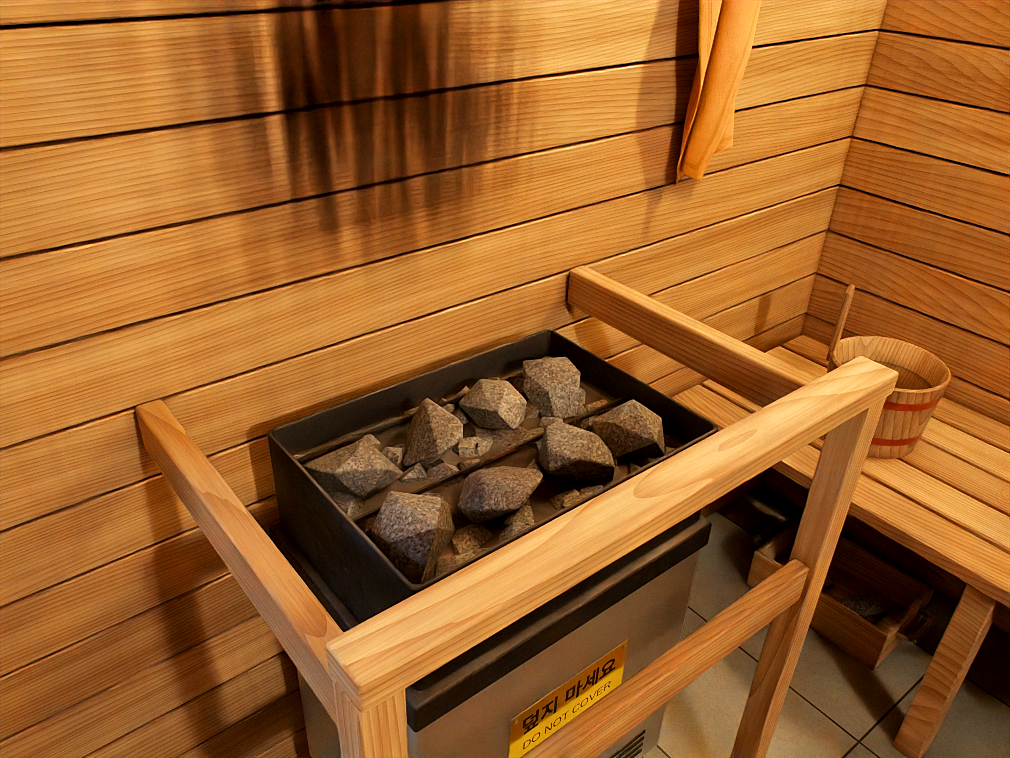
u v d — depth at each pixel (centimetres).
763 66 134.9
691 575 110.4
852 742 146.6
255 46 81.9
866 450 97.1
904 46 149.3
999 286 149.2
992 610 123.1
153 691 110.6
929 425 154.2
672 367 157.9
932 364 146.1
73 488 90.3
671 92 123.6
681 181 135.4
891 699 154.7
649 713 92.1
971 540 127.0
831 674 159.2
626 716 88.2
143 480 95.9
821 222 169.9
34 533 89.8
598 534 67.1
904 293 163.7
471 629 59.1
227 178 85.9
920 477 140.3
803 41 139.3
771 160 148.4
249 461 103.9
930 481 139.5
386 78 92.5
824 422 83.9
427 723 83.5
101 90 74.9
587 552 65.3
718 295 157.0
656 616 109.1
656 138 126.0
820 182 162.6
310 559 96.4
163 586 103.9
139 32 74.8
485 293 117.3
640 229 133.2
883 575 173.2
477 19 96.6
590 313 124.9
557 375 107.6
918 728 140.2
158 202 82.5
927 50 146.4
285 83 85.4
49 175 75.3
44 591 93.8
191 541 103.6
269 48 82.8
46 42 70.7
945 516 132.2
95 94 74.8
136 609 102.8
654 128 125.5
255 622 117.0
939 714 136.2
